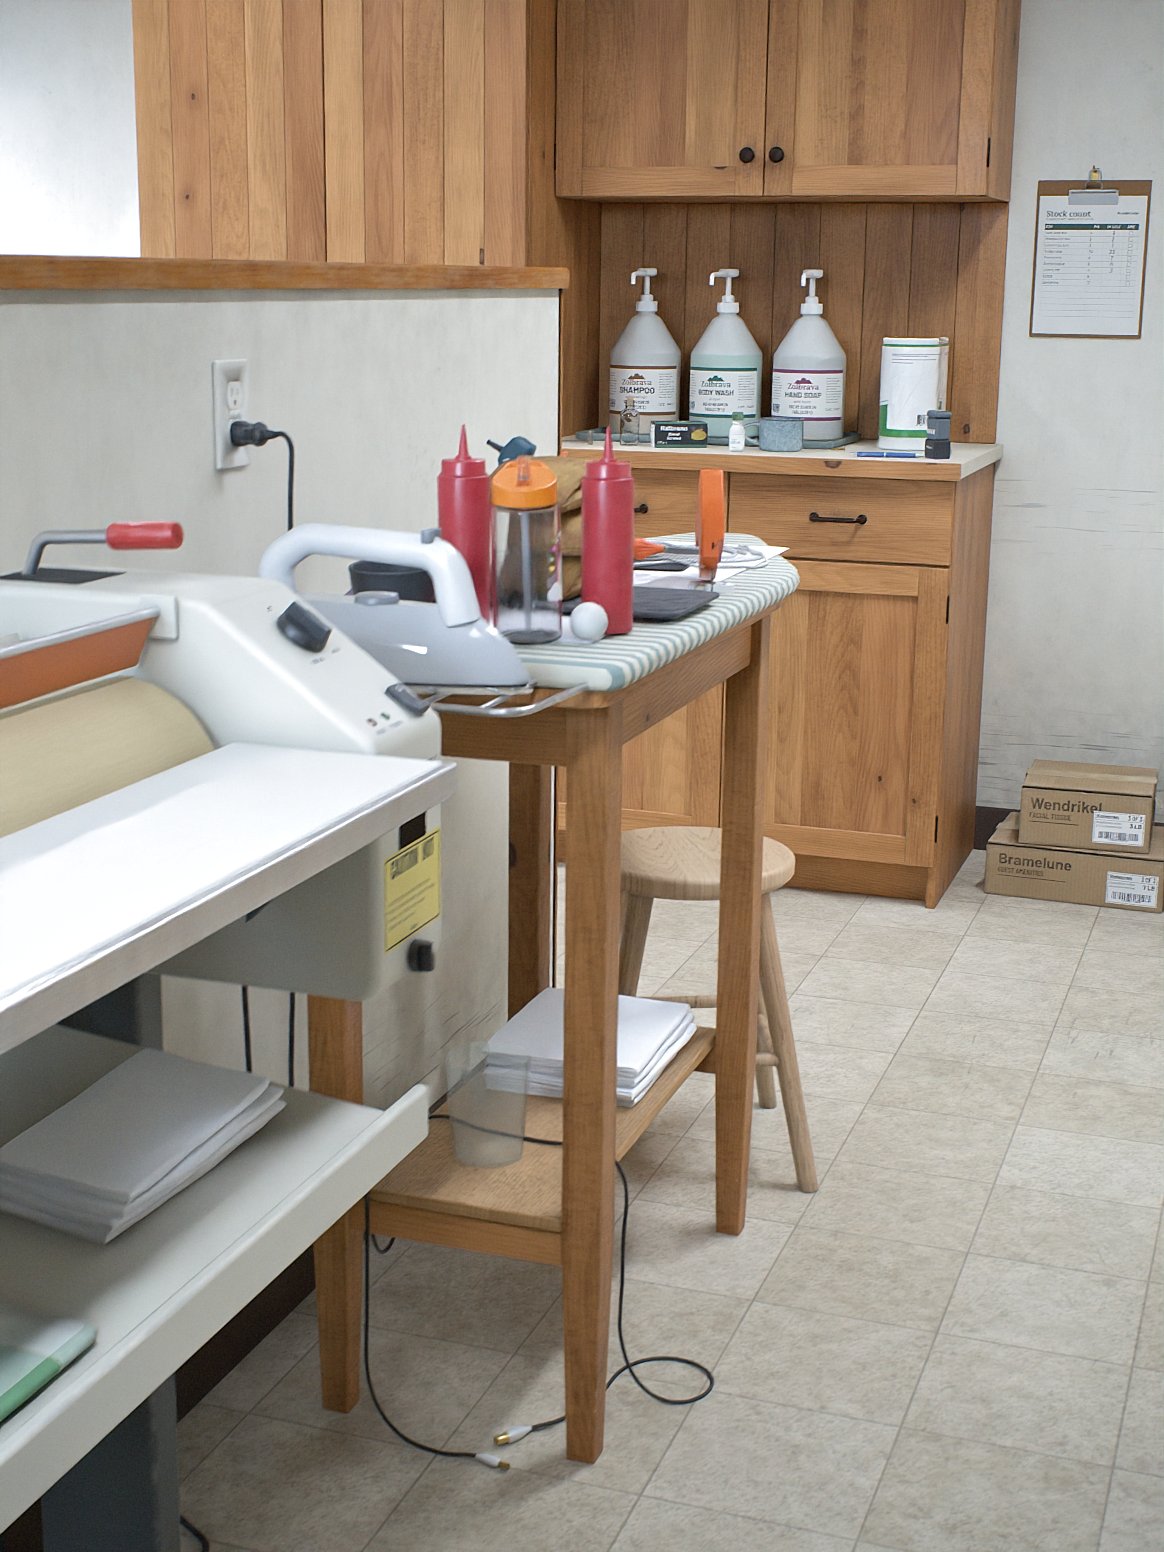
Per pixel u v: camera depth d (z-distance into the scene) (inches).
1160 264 169.85
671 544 110.18
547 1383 94.80
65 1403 44.30
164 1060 61.00
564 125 171.17
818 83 164.02
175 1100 58.52
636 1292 103.41
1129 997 147.05
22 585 63.51
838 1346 98.38
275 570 77.29
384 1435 90.40
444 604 75.20
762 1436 90.65
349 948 61.91
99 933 43.59
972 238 173.84
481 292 112.87
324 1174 55.69
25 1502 43.06
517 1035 101.89
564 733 82.00
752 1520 84.49
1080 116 169.54
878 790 166.24
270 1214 53.23
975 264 174.20
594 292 184.33
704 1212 112.37
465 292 110.80
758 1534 83.55
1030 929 162.29
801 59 164.07
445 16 166.16
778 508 163.81
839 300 178.60
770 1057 114.40
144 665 62.25
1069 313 172.76
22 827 52.53
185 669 61.80
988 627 180.72
